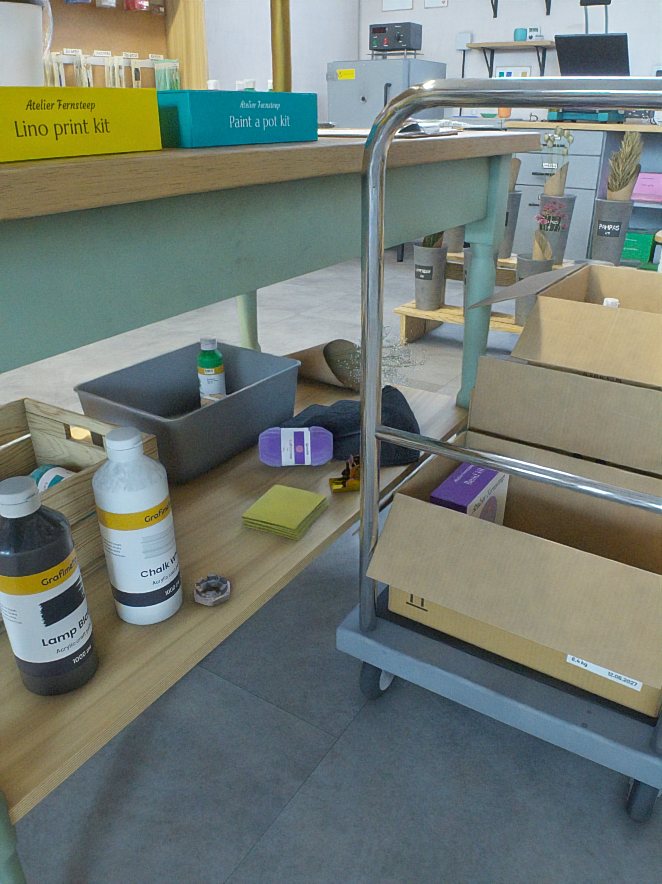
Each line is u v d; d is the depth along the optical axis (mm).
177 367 1408
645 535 981
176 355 1399
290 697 1065
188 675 1106
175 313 654
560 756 962
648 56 3584
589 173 3354
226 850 836
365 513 869
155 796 904
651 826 860
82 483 884
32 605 676
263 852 834
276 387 1287
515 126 3444
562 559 788
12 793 625
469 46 3876
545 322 988
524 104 581
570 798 900
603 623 749
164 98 617
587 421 976
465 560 837
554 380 986
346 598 1284
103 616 855
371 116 3819
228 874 808
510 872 809
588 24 3677
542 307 1004
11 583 662
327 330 2842
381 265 728
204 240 663
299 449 1177
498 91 585
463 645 931
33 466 1158
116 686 749
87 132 517
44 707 720
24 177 428
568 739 818
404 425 1255
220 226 677
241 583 917
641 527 980
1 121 457
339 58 4279
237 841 847
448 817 878
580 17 3684
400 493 923
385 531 893
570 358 941
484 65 4056
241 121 662
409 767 948
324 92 4236
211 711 1038
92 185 473
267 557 970
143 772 938
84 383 1229
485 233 1285
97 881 797
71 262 541
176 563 844
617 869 809
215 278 690
